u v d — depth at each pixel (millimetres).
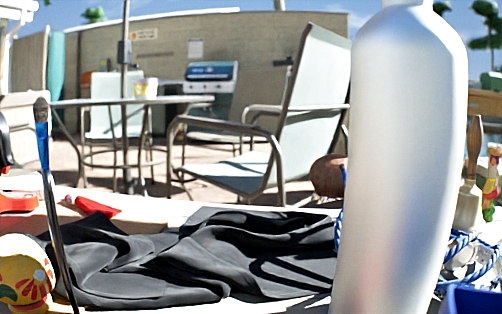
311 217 426
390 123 162
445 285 211
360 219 183
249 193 1159
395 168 163
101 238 333
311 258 331
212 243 337
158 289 263
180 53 5476
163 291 257
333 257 330
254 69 2835
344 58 1206
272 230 399
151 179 2638
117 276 274
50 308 209
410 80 152
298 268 312
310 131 1210
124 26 1787
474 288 89
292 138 1135
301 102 1086
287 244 338
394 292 170
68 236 347
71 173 2884
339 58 1169
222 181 1260
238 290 275
